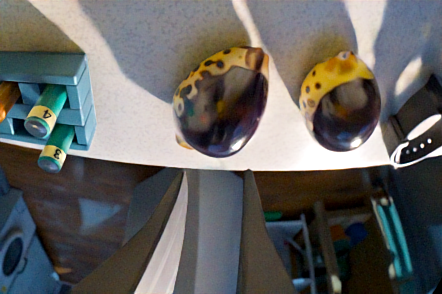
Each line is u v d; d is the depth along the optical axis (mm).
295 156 158
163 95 170
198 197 1013
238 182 1195
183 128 137
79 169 1640
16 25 180
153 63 161
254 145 165
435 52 83
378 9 96
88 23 162
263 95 118
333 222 1049
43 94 156
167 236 73
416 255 395
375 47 105
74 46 173
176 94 151
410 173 585
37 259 2270
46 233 2353
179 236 83
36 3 167
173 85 164
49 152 156
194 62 152
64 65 162
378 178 949
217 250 836
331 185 1106
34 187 1929
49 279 2582
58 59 169
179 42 150
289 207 1285
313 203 1210
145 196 1376
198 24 141
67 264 2726
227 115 118
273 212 1328
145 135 191
